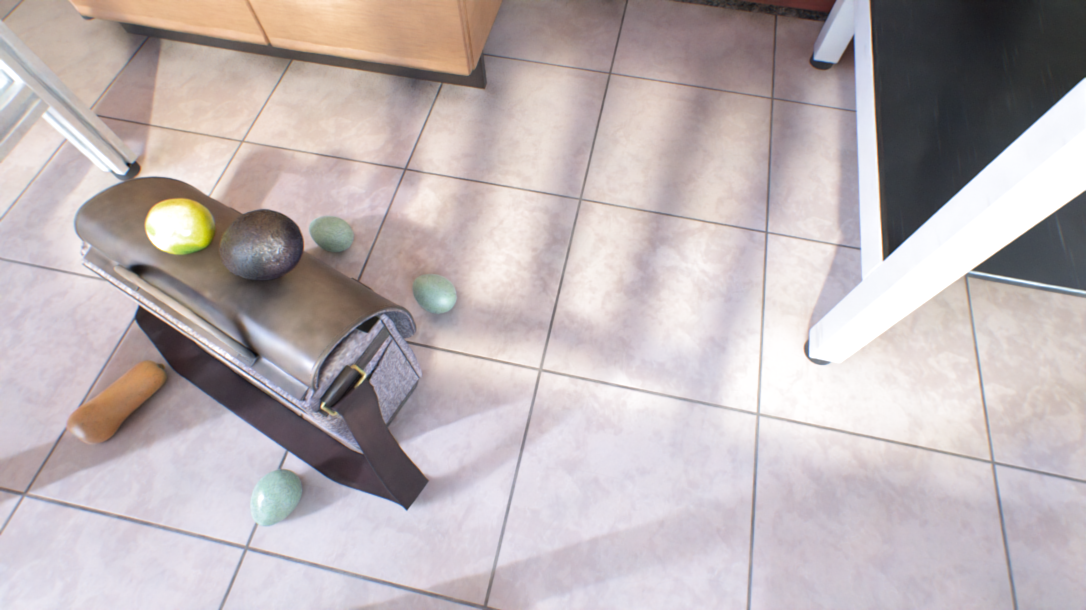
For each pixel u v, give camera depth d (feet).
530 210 3.158
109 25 3.866
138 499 2.453
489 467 2.518
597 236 3.079
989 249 1.741
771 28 3.861
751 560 2.345
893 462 2.529
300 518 2.418
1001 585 2.307
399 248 3.044
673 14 3.927
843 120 3.473
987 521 2.417
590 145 3.376
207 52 3.748
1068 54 2.619
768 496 2.462
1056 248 2.137
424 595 2.285
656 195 3.207
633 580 2.311
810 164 3.313
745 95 3.569
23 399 2.659
